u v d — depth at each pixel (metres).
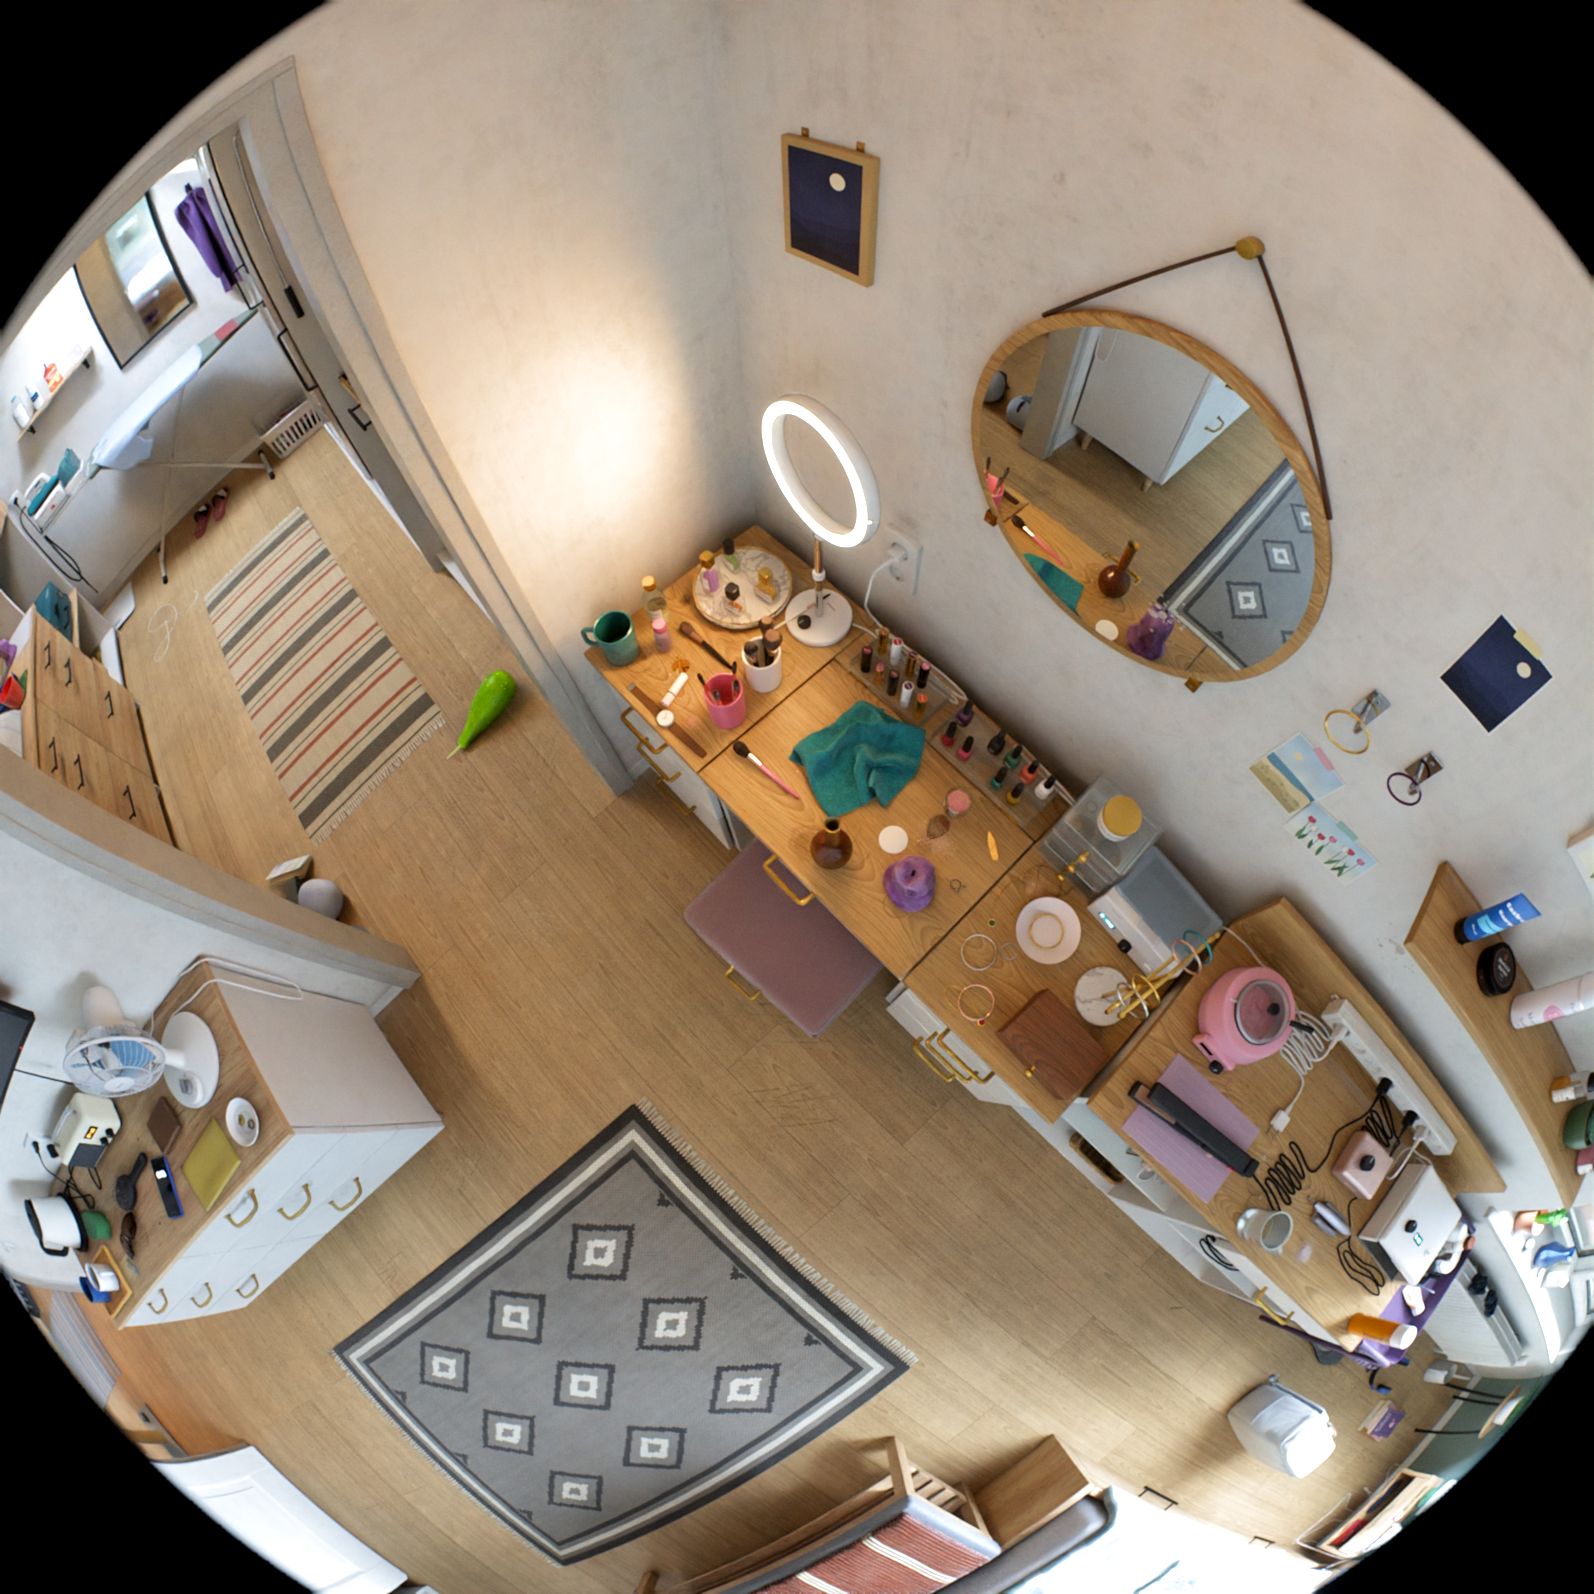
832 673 1.511
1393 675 0.683
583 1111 1.914
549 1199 1.816
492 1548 1.288
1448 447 0.444
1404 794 0.769
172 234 1.474
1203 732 1.051
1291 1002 1.074
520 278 0.815
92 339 1.499
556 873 2.154
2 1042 0.605
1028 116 0.504
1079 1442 1.512
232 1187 1.020
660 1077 1.952
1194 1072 1.130
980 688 1.505
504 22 0.410
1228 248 0.479
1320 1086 1.107
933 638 1.510
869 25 0.486
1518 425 0.351
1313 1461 1.053
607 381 1.094
